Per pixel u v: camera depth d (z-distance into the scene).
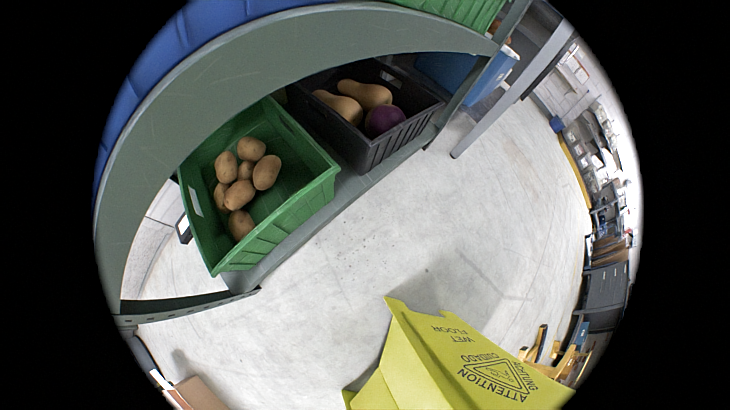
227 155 0.331
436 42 0.115
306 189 0.274
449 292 0.527
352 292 0.485
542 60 0.142
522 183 0.773
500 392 0.080
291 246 0.383
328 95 0.442
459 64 0.424
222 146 0.397
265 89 0.069
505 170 0.763
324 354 0.408
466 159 0.714
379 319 0.471
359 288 0.491
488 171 0.725
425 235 0.572
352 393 0.354
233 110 0.063
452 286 0.535
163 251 0.361
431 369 0.164
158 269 0.326
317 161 0.339
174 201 0.354
